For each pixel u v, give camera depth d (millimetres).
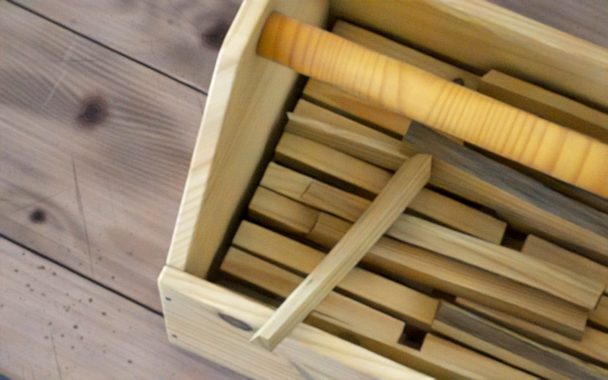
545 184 963
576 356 917
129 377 958
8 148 1010
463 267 907
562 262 926
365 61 775
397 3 938
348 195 923
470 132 770
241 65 766
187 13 1049
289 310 830
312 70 781
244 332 864
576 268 925
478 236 930
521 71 949
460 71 968
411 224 913
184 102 1026
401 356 894
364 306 913
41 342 964
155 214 997
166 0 1052
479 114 767
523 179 910
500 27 911
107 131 1017
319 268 855
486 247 908
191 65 1036
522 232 952
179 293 847
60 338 966
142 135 1017
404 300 914
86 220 994
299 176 940
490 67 961
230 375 961
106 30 1043
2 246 986
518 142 765
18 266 981
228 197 891
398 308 912
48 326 968
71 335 967
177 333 934
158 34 1043
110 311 973
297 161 946
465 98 770
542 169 770
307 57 778
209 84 1031
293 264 920
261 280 916
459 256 903
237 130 830
